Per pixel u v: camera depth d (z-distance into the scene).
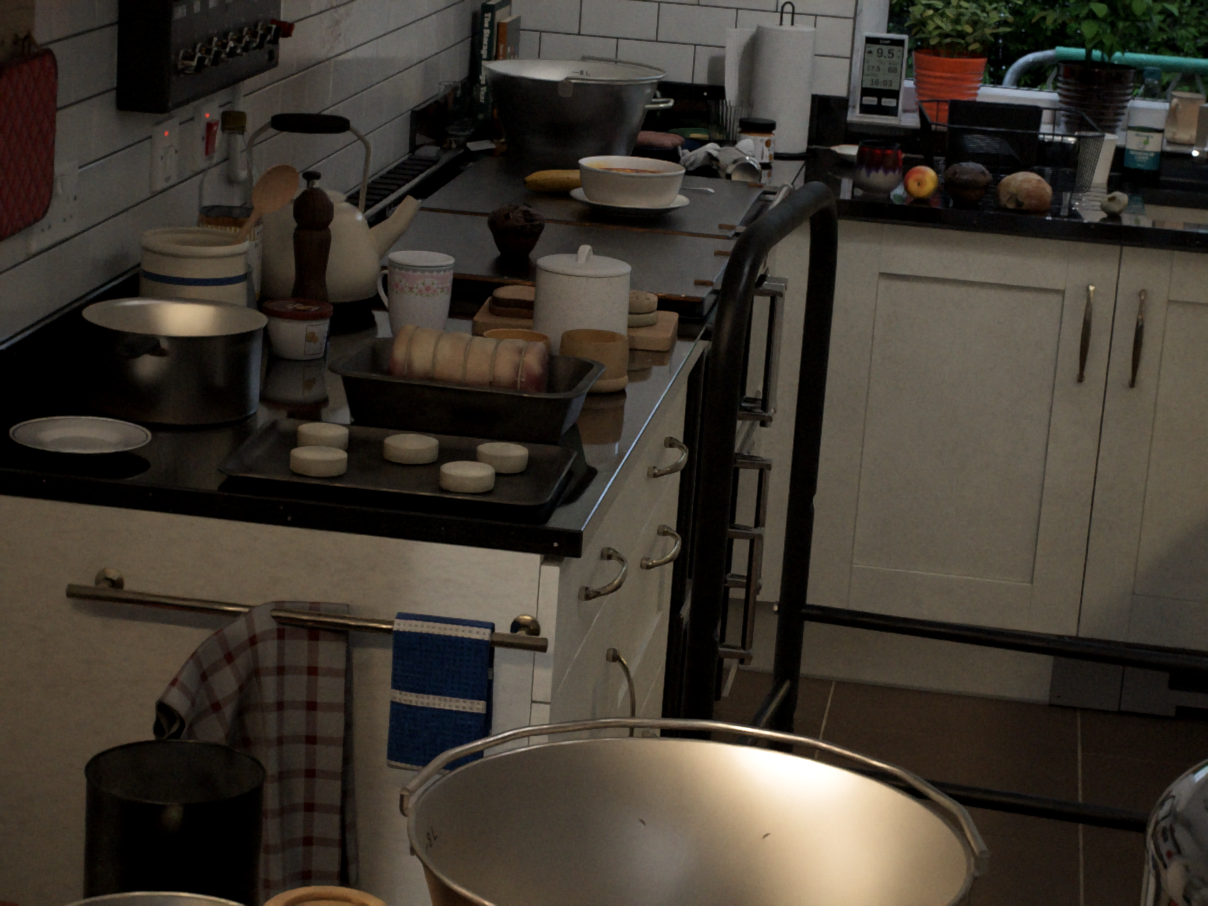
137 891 1.606
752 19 5.671
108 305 3.342
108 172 3.433
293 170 3.413
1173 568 5.206
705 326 3.961
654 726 1.778
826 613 3.107
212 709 2.956
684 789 1.773
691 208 4.693
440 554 2.967
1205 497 5.167
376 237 3.901
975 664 5.348
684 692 2.653
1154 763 5.079
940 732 5.158
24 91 3.015
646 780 1.772
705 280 4.081
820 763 1.753
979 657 5.344
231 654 2.950
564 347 3.529
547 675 2.982
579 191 4.654
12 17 3.003
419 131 5.133
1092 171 5.486
